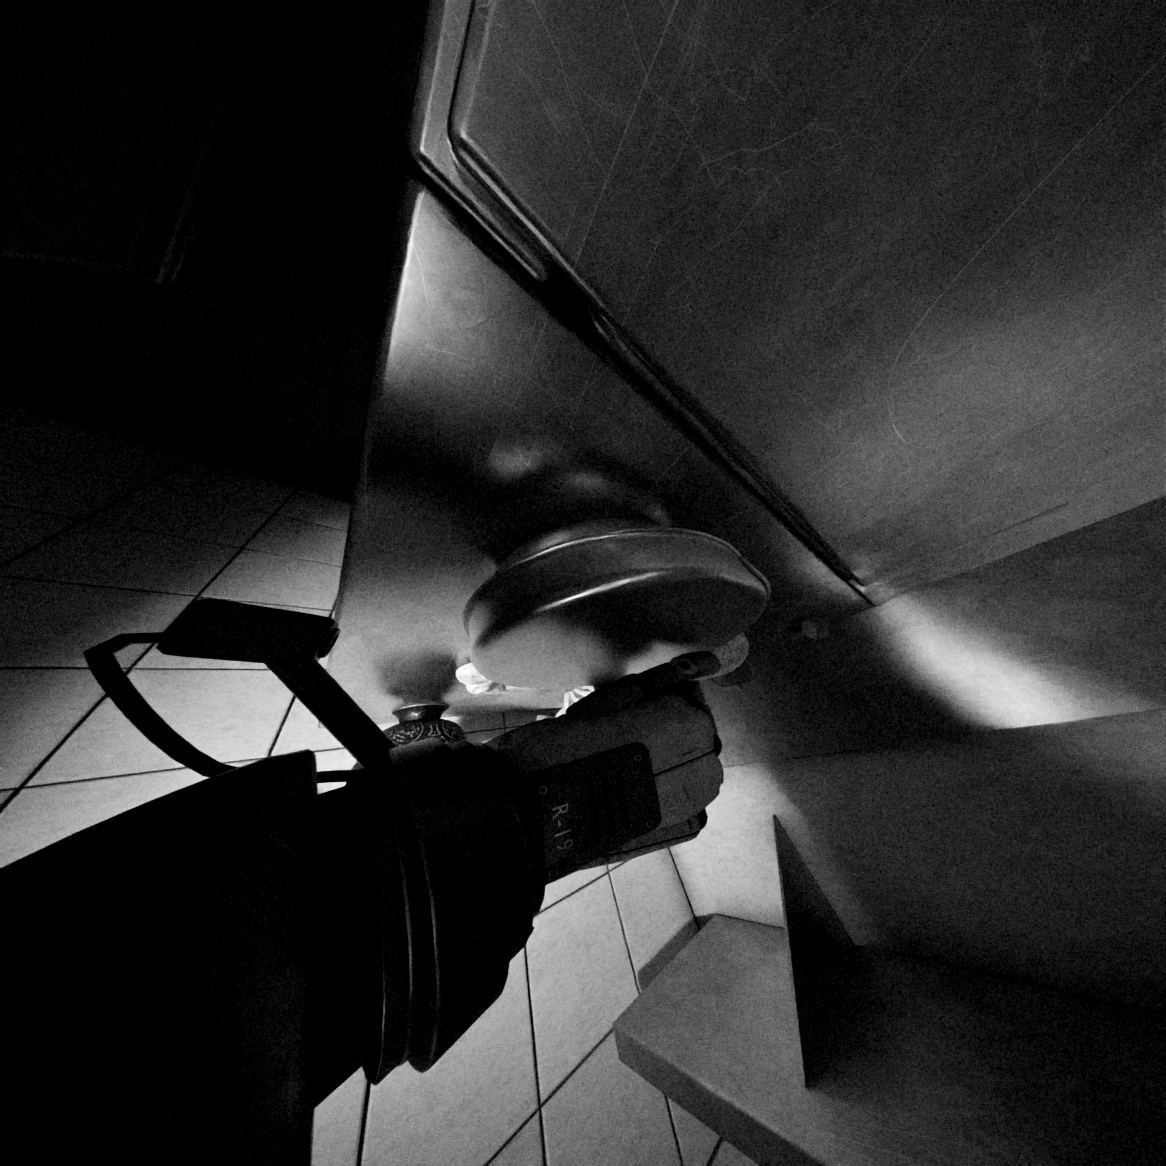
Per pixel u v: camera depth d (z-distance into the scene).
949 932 0.300
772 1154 0.205
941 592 0.342
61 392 0.526
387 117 0.384
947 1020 0.248
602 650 0.131
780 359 0.082
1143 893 0.237
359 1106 0.238
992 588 0.314
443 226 0.057
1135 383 0.118
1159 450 0.167
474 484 0.108
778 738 0.431
